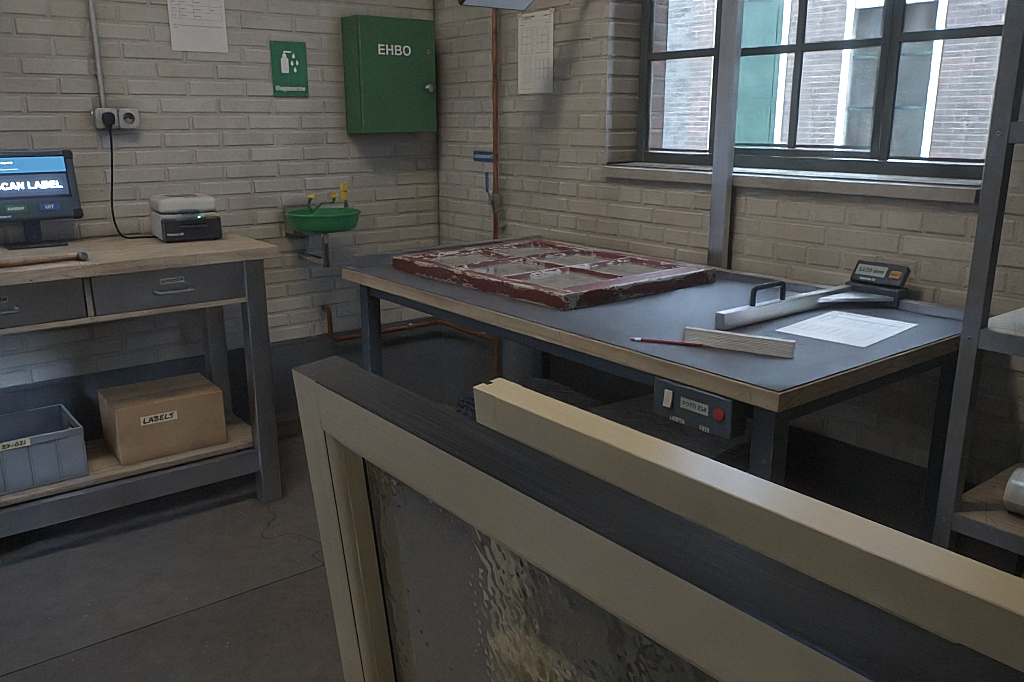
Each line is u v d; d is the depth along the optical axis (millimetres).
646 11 2985
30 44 2826
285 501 3097
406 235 3874
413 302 2587
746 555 416
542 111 3276
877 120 2393
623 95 3040
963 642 623
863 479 2434
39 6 2820
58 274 2473
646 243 2958
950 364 2069
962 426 1737
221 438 3048
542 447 990
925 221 2180
